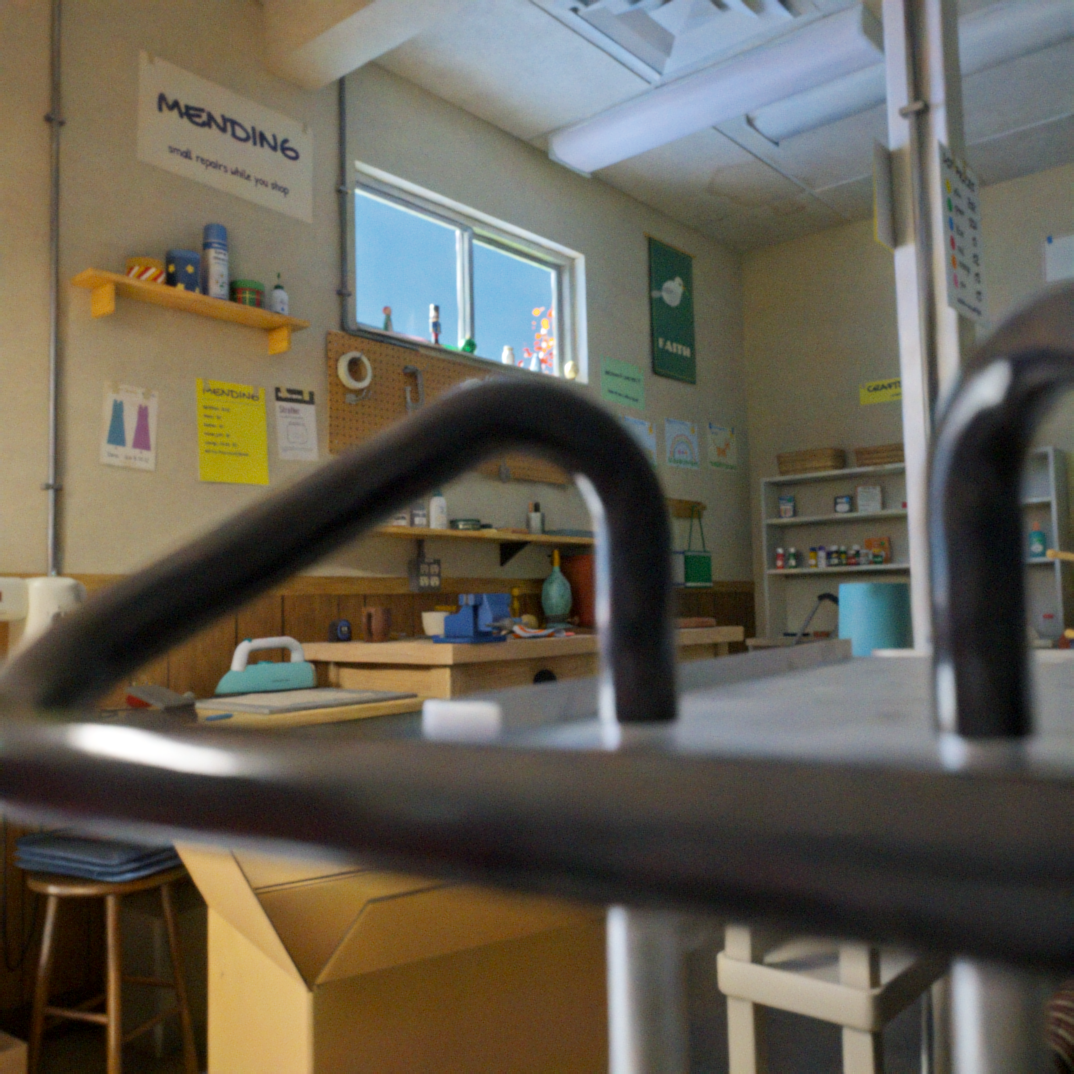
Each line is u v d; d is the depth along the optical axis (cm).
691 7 295.7
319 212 305.1
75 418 243.4
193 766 20.7
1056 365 24.8
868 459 447.0
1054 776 13.2
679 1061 34.0
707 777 15.3
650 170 410.6
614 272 424.5
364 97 322.1
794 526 487.4
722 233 482.6
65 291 243.5
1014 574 28.8
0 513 228.8
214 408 272.8
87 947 237.4
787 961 129.9
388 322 323.9
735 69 325.5
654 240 447.3
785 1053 214.1
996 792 13.2
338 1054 130.7
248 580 30.7
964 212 171.5
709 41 313.3
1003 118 372.9
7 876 224.8
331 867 19.1
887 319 462.0
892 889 13.3
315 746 19.5
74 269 245.6
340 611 301.3
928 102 170.1
